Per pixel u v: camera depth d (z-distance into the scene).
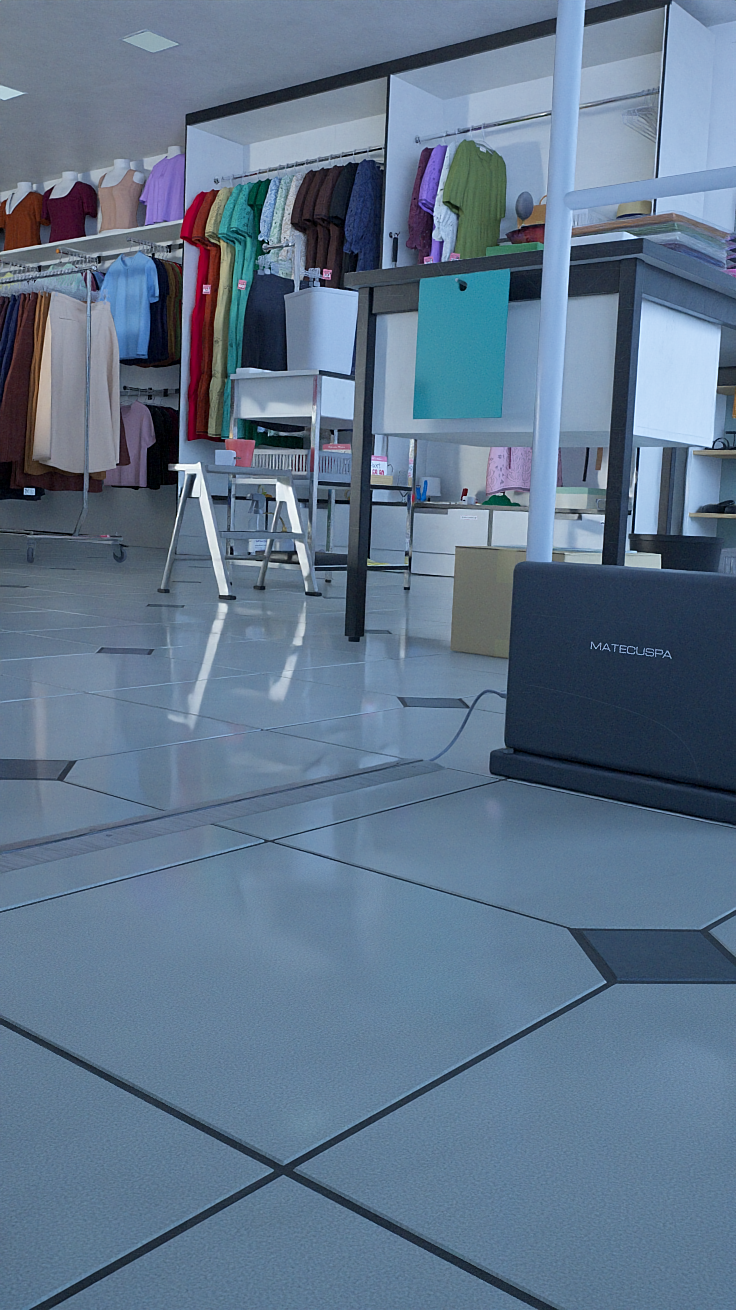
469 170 5.815
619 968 0.847
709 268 2.513
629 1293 0.492
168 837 1.127
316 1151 0.592
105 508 8.342
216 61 6.083
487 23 5.469
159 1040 0.703
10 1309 0.466
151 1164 0.572
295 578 5.265
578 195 1.380
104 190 7.731
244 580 4.970
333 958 0.843
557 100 1.384
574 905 0.980
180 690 2.009
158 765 1.433
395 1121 0.622
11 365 5.499
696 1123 0.633
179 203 7.355
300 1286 0.487
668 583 1.305
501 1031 0.735
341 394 4.368
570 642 1.387
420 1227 0.531
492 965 0.843
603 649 1.360
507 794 1.362
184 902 0.947
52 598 3.704
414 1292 0.486
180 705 1.861
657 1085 0.674
